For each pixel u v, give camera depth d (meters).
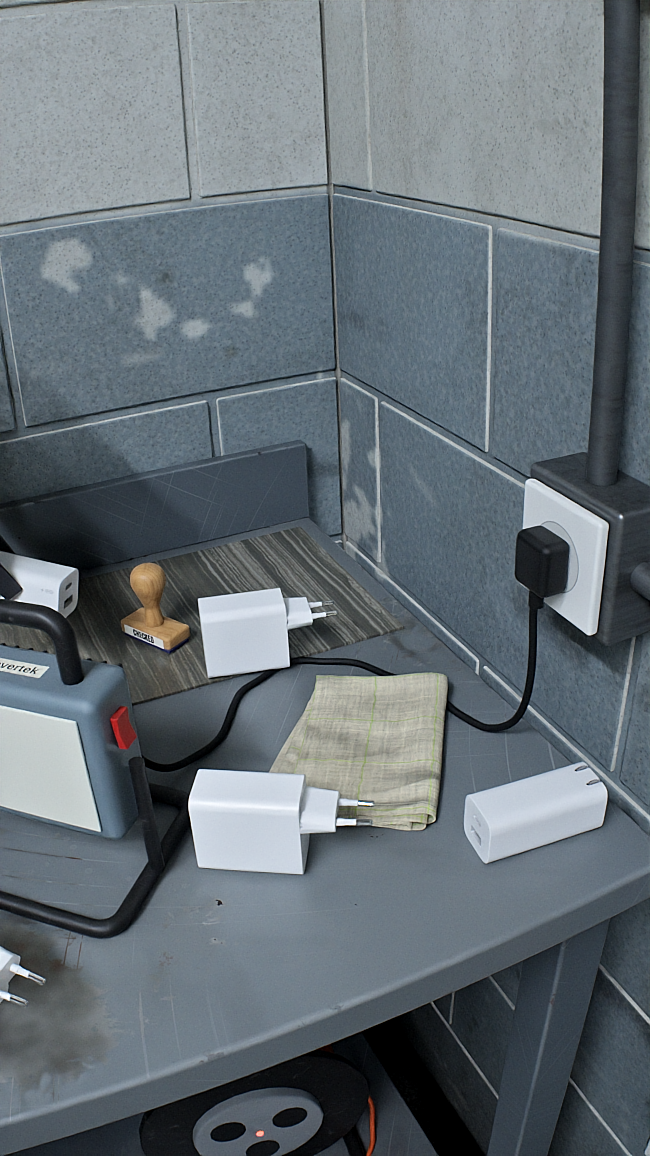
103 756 0.541
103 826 0.567
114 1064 0.478
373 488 1.030
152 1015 0.508
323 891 0.591
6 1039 0.491
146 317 0.930
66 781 0.554
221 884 0.600
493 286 0.737
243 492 1.035
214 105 0.865
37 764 0.556
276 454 1.032
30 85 0.789
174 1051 0.485
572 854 0.604
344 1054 1.135
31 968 0.539
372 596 0.913
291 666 0.821
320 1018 0.506
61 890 0.597
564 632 0.753
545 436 0.717
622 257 0.545
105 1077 0.470
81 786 0.552
